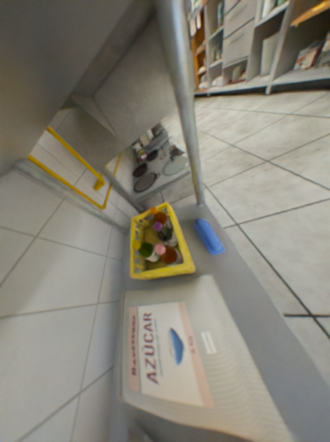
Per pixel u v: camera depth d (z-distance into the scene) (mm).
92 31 152
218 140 1074
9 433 189
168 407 197
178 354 219
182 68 182
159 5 144
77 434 252
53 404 239
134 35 313
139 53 352
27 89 143
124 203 916
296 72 854
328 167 503
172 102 448
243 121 1024
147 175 1071
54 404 240
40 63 129
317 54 749
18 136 210
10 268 256
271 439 166
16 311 241
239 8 974
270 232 489
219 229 392
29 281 275
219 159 921
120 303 444
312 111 699
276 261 432
